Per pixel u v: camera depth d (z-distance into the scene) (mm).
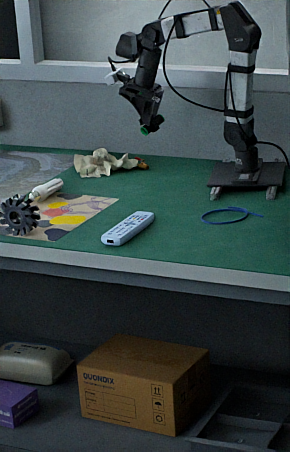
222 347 3642
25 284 3902
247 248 2735
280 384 3457
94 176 3318
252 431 3192
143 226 2890
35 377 3551
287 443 3119
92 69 3539
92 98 3539
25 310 3941
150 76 3183
